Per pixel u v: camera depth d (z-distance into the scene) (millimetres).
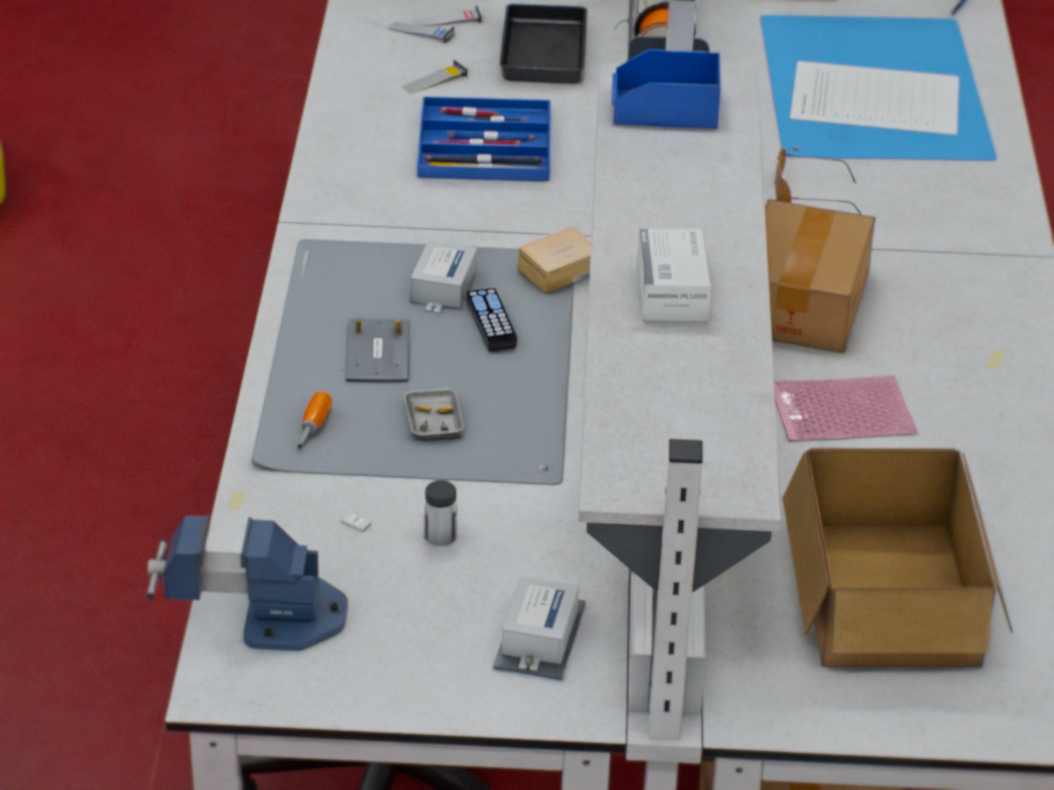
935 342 4109
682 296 3512
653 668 3321
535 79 4732
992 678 3481
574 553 3667
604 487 3240
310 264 4236
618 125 3953
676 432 3335
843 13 4986
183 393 5444
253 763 4447
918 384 4017
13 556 5006
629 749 3369
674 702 3329
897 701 3440
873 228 4182
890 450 3649
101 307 5690
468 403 3942
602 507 3208
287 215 4356
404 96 4686
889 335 4121
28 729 4626
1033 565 3673
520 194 4429
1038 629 3564
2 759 4564
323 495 3757
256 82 6500
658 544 3227
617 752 3373
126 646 4809
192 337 5608
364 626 3531
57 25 6709
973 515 3547
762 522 3200
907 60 4838
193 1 6834
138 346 5576
